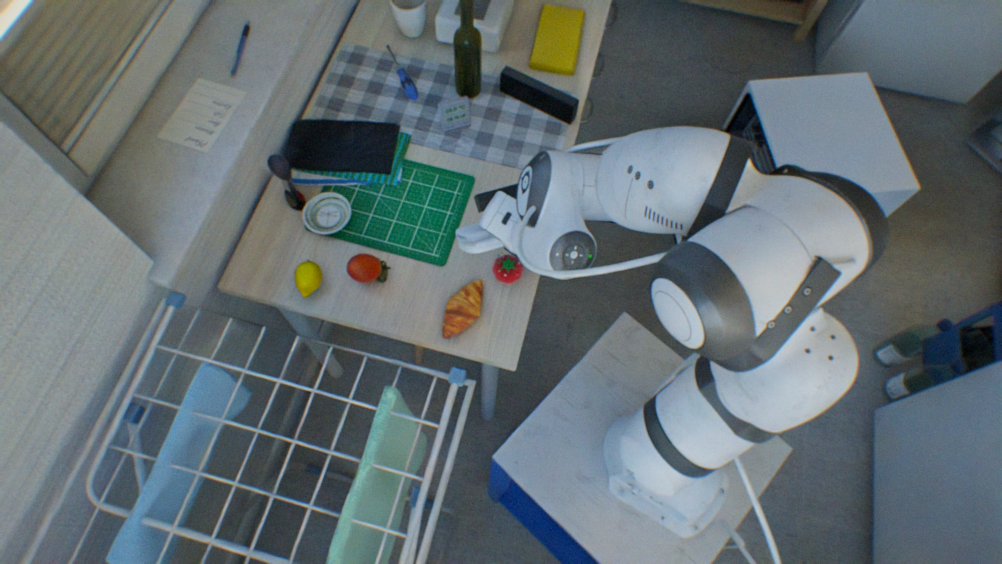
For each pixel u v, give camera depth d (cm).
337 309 119.3
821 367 54.3
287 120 136.6
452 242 125.3
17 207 75.1
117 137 112.5
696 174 55.8
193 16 121.3
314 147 133.7
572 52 145.4
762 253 50.9
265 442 169.7
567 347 194.6
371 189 130.5
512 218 97.2
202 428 98.6
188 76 120.3
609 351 120.6
